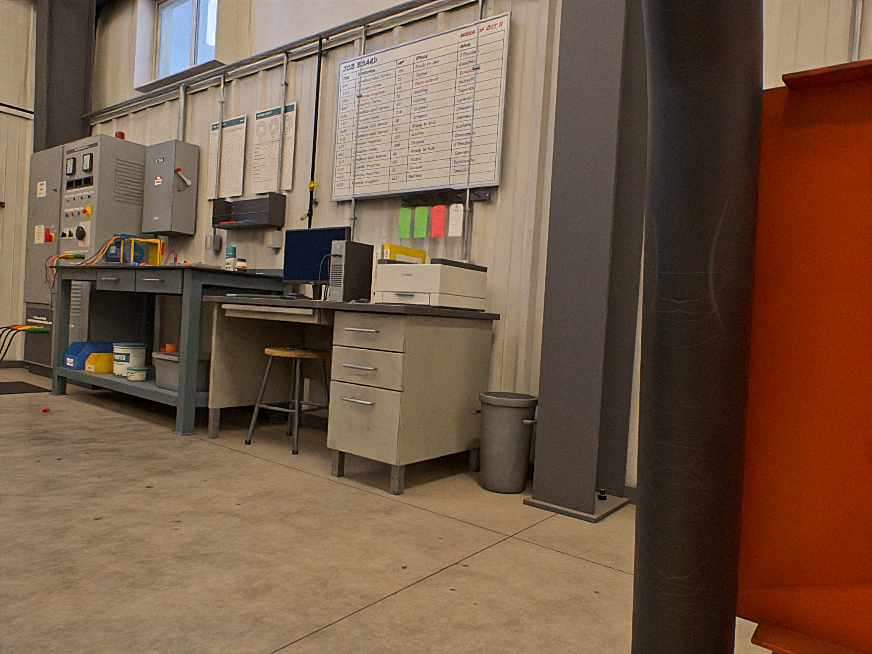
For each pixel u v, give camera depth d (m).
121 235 4.207
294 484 2.439
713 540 0.182
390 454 2.362
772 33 2.198
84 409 3.755
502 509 2.288
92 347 4.152
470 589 1.590
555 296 2.319
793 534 0.193
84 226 4.605
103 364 3.998
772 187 0.188
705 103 0.169
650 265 0.186
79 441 2.924
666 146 0.177
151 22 5.202
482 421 2.550
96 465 2.528
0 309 5.457
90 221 4.544
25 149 5.528
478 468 2.837
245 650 1.241
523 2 2.850
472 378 2.728
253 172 4.078
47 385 4.636
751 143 0.172
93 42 5.606
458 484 2.596
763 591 0.201
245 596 1.471
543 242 2.761
